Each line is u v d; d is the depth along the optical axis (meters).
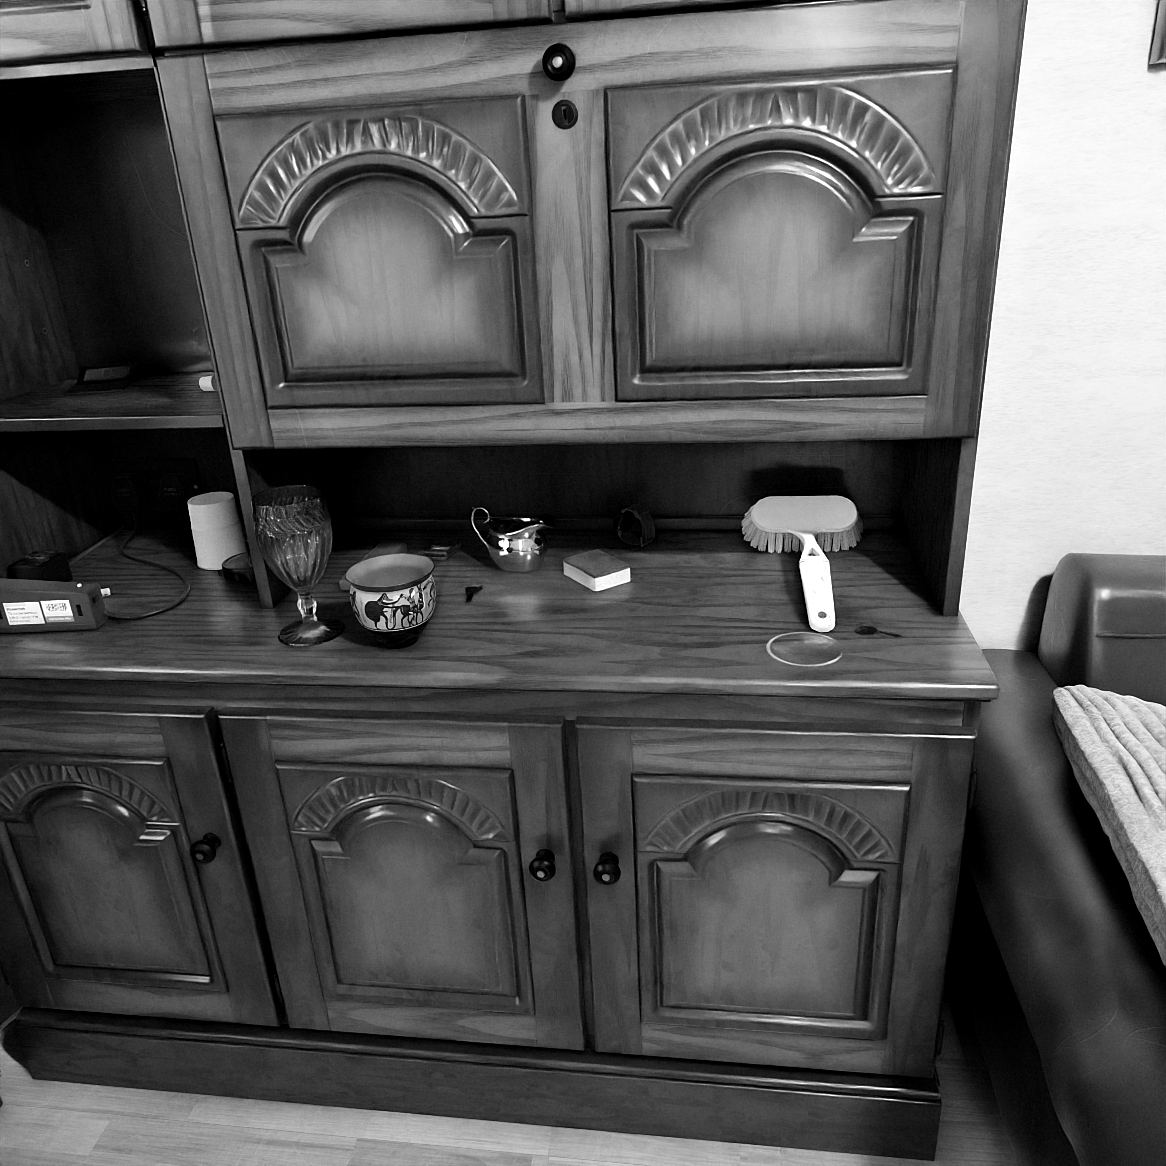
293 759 1.158
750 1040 1.235
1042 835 1.044
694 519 1.436
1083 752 1.035
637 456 1.422
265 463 1.230
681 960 1.189
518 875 1.175
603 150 0.964
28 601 1.208
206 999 1.346
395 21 0.944
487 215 0.997
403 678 1.074
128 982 1.347
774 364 1.020
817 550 1.213
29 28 0.994
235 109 0.996
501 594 1.261
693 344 1.020
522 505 1.478
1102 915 0.923
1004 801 1.117
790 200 0.952
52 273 1.430
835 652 1.063
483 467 1.462
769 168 0.944
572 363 1.053
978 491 1.401
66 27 0.988
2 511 1.333
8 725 1.198
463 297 1.034
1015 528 1.415
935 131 0.911
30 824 1.262
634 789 1.100
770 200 0.954
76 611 1.213
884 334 0.990
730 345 1.015
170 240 1.391
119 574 1.403
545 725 1.090
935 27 0.884
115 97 1.265
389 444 1.120
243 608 1.263
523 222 0.997
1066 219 1.246
